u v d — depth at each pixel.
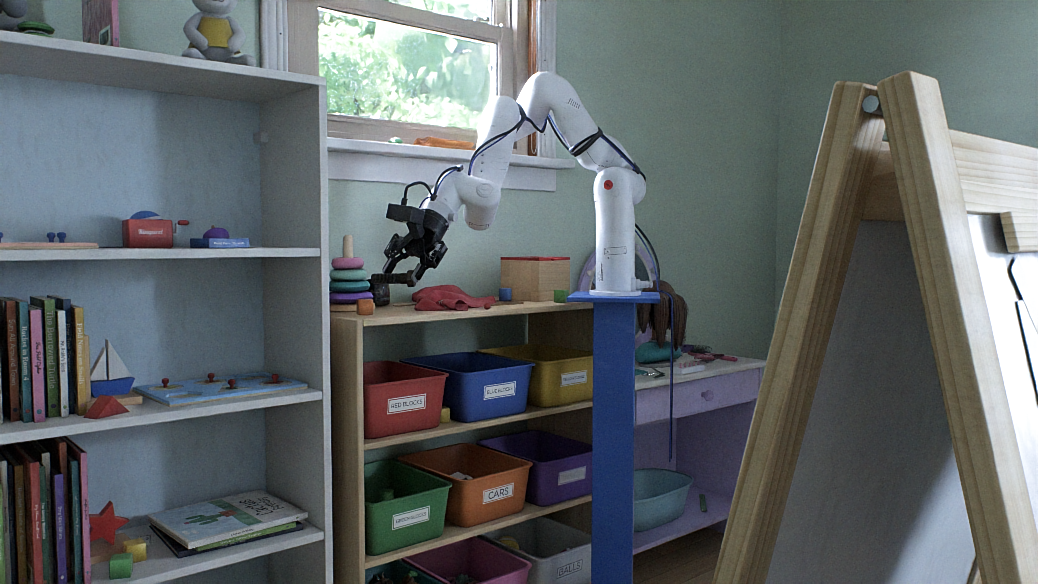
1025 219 0.501
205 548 1.571
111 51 1.388
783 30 3.313
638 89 2.763
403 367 2.015
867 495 0.659
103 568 1.512
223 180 1.819
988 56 2.743
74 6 1.629
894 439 0.662
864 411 0.607
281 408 1.842
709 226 3.068
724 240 3.136
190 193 1.772
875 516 0.685
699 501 2.716
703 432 2.839
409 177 2.155
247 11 1.862
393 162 2.120
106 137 1.656
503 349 2.331
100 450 1.679
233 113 1.826
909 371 0.641
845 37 3.117
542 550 2.407
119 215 1.680
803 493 0.579
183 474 1.793
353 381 1.703
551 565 2.125
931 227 0.436
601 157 1.961
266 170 1.850
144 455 1.737
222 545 1.610
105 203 1.661
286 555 1.854
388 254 1.774
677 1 2.876
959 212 0.450
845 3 3.112
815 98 3.220
